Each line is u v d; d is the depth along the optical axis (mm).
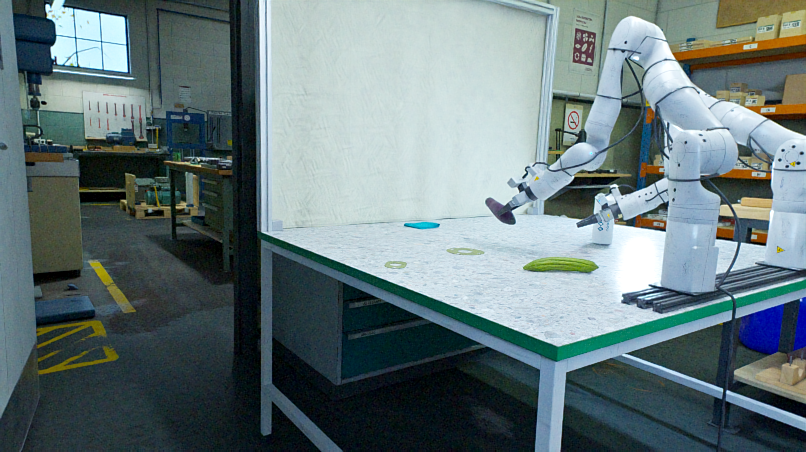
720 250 1812
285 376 2524
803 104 3273
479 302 1076
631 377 2664
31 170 3944
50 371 2518
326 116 1988
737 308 1229
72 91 9300
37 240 4031
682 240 1121
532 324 949
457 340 2641
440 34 2246
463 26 2322
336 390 2297
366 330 2285
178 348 2829
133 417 2120
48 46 3060
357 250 1580
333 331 2254
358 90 2060
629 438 2090
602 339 915
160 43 9977
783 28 3379
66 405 2205
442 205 2399
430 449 1953
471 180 2469
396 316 2396
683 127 1206
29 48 3013
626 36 1350
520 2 2420
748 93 3762
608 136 1439
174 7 10035
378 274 1286
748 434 2170
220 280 4254
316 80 1948
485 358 2823
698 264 1111
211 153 10765
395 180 2218
